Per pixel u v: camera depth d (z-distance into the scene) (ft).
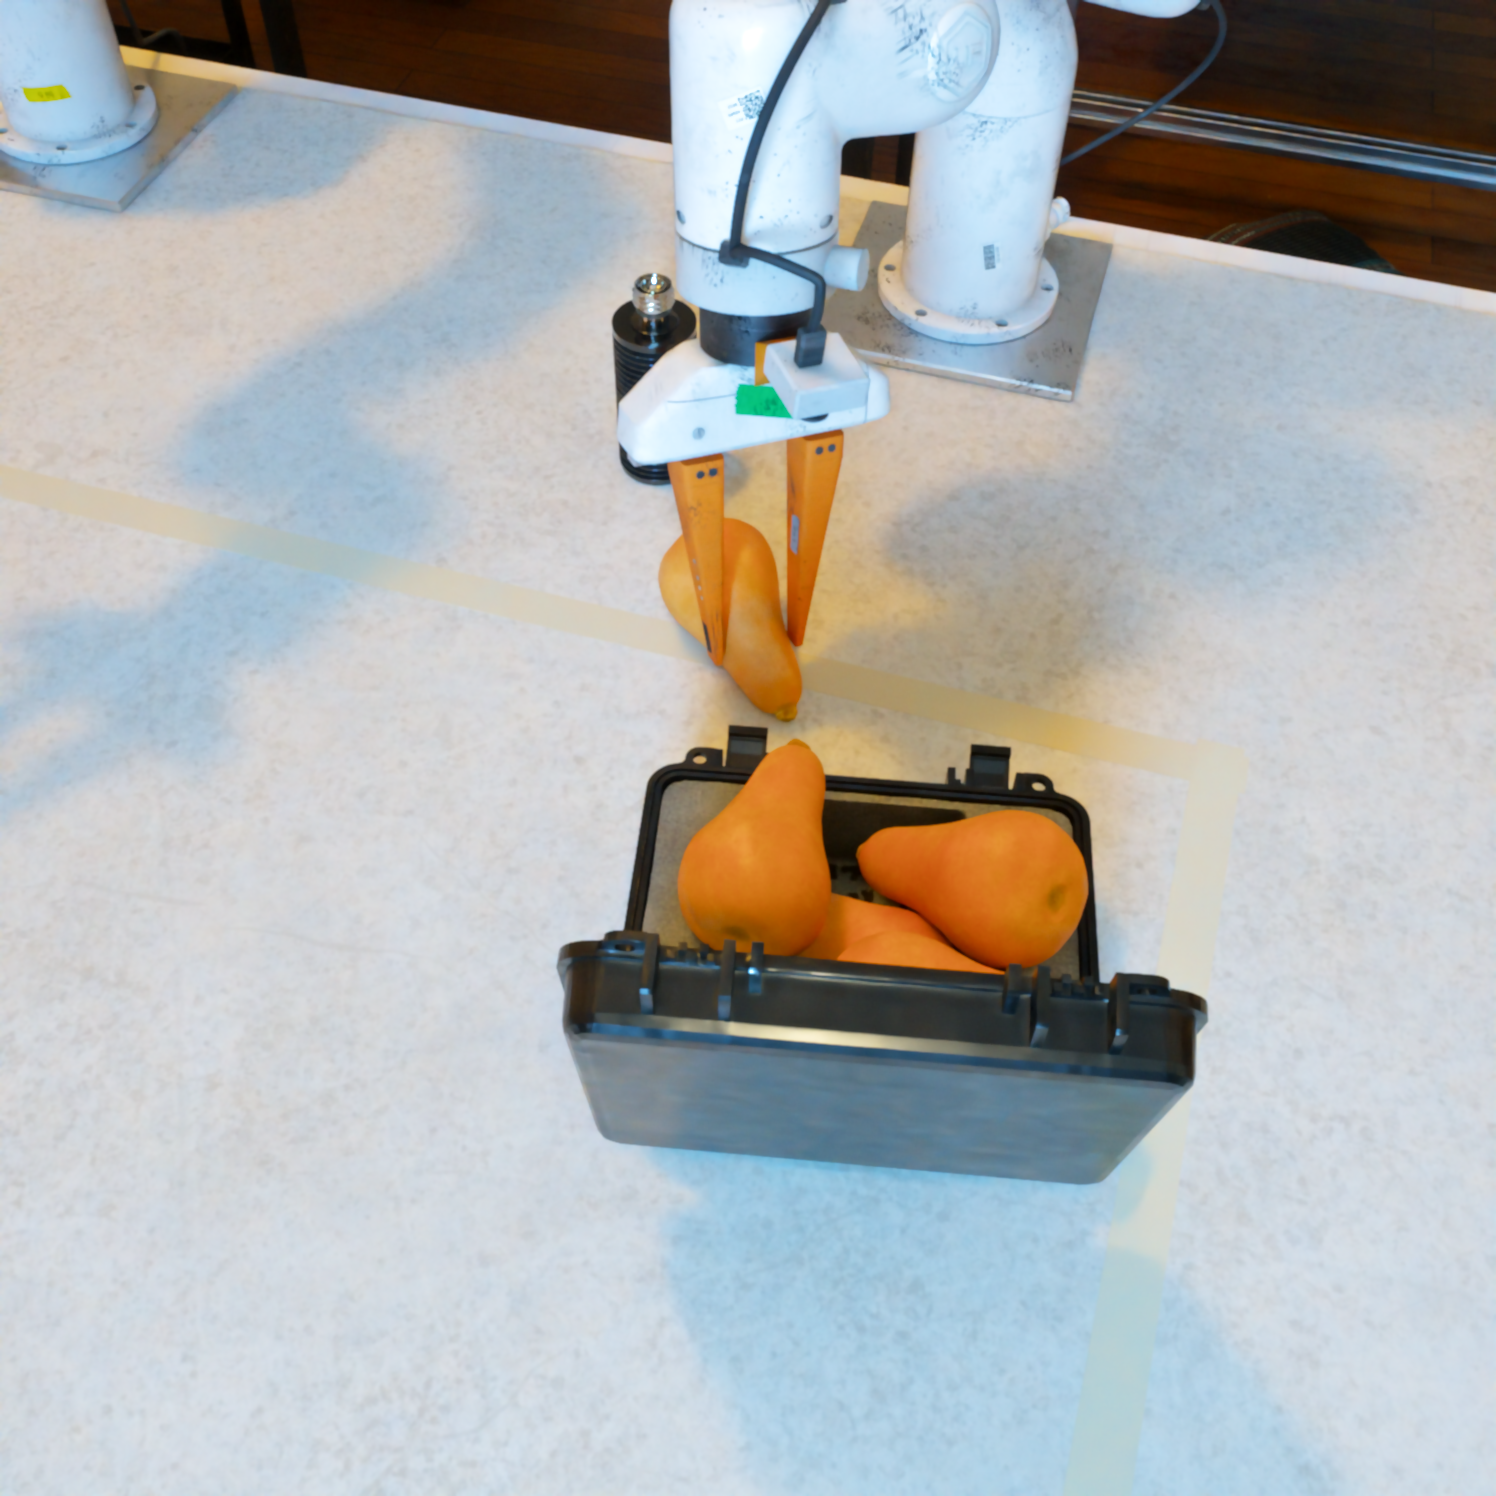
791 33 2.098
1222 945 2.568
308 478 3.231
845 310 3.573
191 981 2.491
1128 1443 2.081
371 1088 2.382
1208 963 2.545
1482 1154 2.348
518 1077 2.398
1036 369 3.452
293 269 3.681
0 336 3.505
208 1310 2.169
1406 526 3.202
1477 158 8.184
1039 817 2.229
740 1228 2.256
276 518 3.155
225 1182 2.284
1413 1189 2.311
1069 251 3.734
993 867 2.154
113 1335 2.145
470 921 2.570
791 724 2.844
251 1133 2.333
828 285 2.362
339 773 2.756
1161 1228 2.266
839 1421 2.093
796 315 2.390
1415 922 2.603
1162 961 2.546
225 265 3.686
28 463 3.244
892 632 2.991
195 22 10.249
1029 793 2.483
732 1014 1.633
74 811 2.694
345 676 2.896
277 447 3.289
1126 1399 2.116
